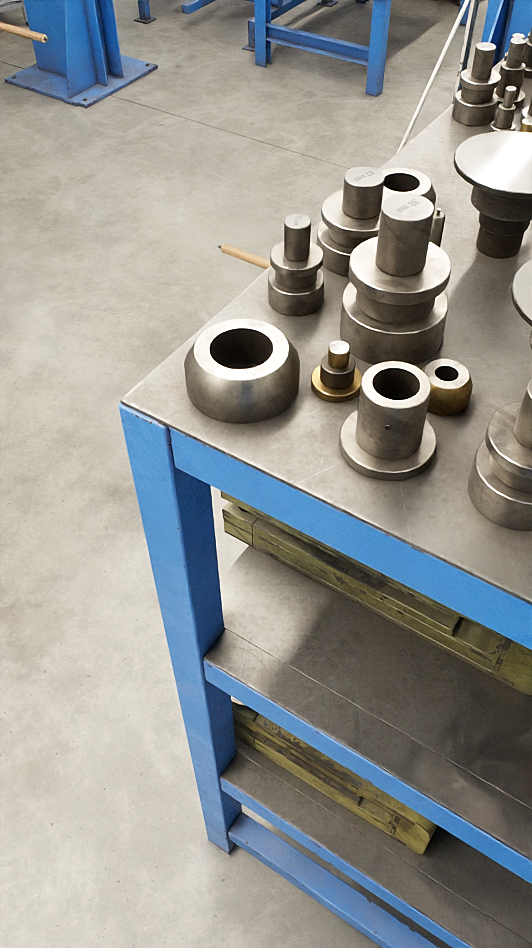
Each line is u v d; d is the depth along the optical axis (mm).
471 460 705
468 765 985
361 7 5074
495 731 1013
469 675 1064
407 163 1054
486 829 935
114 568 2259
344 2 5135
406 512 668
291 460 708
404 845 1332
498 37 2714
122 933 1656
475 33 4777
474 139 876
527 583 620
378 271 746
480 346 807
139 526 2357
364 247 772
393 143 3887
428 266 750
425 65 4482
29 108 4180
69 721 1961
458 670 1069
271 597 1147
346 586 1125
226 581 1166
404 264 730
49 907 1690
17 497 2435
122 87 4324
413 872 1307
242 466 718
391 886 1294
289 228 785
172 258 3264
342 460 707
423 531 654
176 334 2942
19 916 1679
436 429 731
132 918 1675
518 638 651
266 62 4523
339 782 1311
